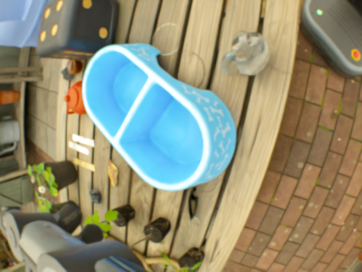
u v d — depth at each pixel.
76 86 0.453
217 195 0.384
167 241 0.461
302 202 1.018
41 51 0.355
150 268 0.483
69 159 0.594
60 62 1.825
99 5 0.357
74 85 0.457
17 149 2.215
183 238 0.438
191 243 0.430
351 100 0.811
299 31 0.882
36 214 0.059
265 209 1.130
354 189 0.849
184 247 0.441
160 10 0.387
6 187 2.122
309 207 0.999
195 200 0.390
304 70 0.916
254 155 0.340
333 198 0.922
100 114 0.401
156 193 0.470
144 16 0.393
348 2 0.523
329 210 0.937
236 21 0.313
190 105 0.290
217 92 0.353
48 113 2.053
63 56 0.407
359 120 0.801
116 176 0.489
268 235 1.138
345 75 0.729
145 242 0.499
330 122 0.892
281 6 0.271
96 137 0.512
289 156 1.028
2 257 4.473
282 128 1.024
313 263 0.998
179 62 0.390
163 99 0.366
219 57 0.340
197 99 0.308
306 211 1.009
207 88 0.365
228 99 0.346
